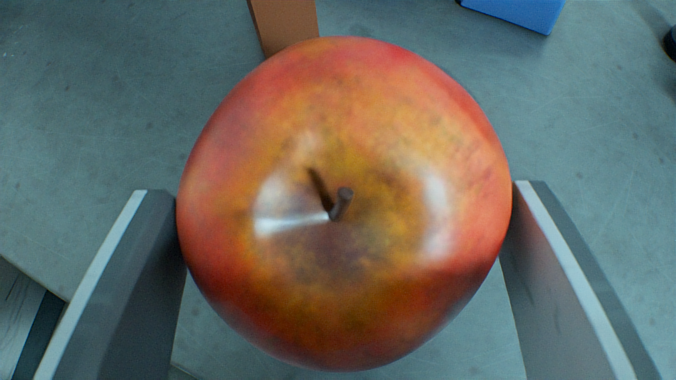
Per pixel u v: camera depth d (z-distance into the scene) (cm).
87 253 21.6
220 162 7.8
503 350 19.0
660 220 20.6
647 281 19.5
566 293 6.9
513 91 23.6
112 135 24.0
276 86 7.7
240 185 7.6
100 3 28.0
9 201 23.0
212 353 19.7
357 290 7.6
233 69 25.0
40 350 100.1
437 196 7.3
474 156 7.5
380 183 7.5
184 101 24.5
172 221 9.4
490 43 24.8
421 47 24.9
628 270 19.8
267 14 17.9
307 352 7.9
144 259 7.9
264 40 19.3
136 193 9.4
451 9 25.8
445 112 7.6
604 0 26.0
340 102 7.4
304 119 7.4
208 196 7.8
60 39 27.2
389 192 7.5
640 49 24.5
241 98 8.0
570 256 7.3
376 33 25.4
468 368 18.9
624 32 25.0
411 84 7.6
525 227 8.8
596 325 5.9
